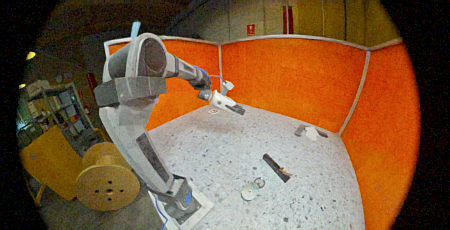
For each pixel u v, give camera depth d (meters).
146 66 0.080
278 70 0.682
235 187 0.324
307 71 0.523
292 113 0.750
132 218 0.549
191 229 0.195
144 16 1.655
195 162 0.439
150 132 0.676
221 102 0.401
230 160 0.443
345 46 0.237
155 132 0.674
